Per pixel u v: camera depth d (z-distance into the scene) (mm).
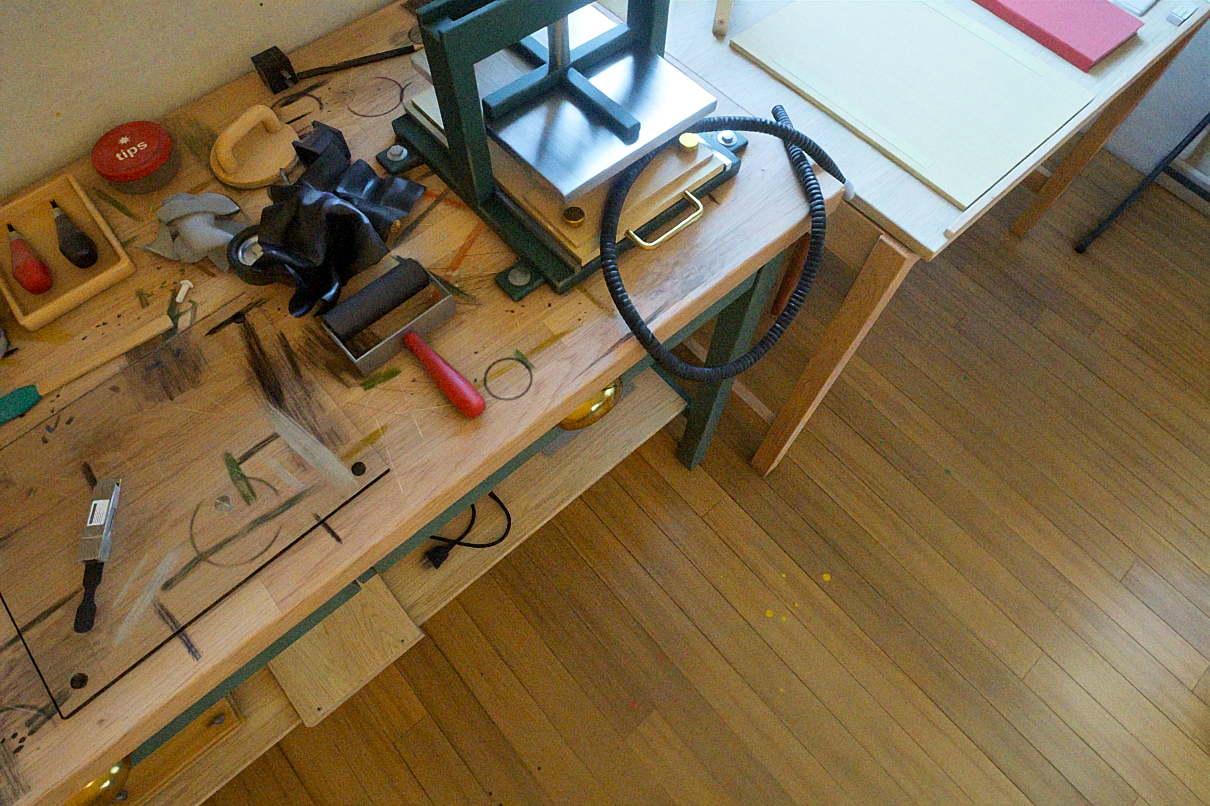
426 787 1221
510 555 1413
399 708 1279
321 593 551
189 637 519
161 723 516
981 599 1391
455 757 1244
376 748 1247
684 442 1419
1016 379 1625
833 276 1748
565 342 644
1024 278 1761
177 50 741
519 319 654
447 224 704
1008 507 1480
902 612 1377
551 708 1285
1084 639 1357
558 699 1292
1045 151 839
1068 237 1827
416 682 1300
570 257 651
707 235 704
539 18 567
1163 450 1549
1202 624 1373
